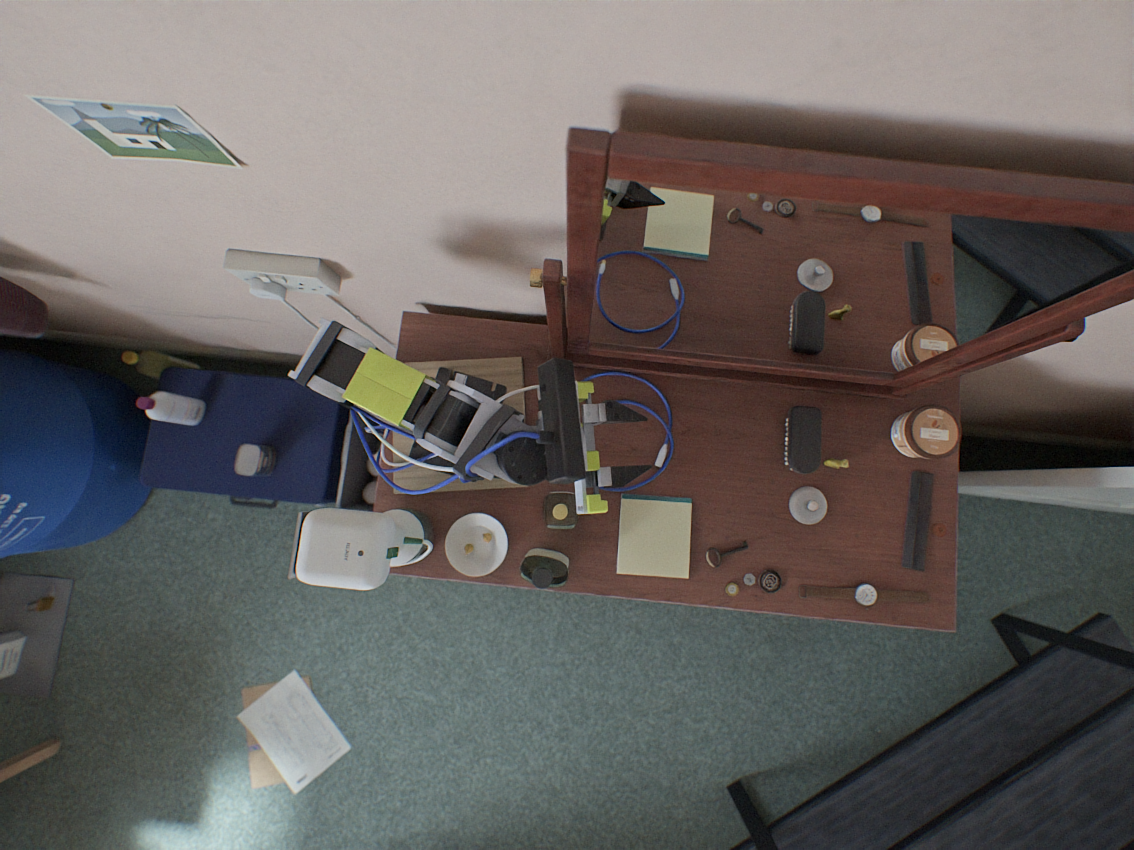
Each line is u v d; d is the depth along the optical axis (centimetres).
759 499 104.5
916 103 43.3
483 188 62.9
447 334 107.5
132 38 45.0
